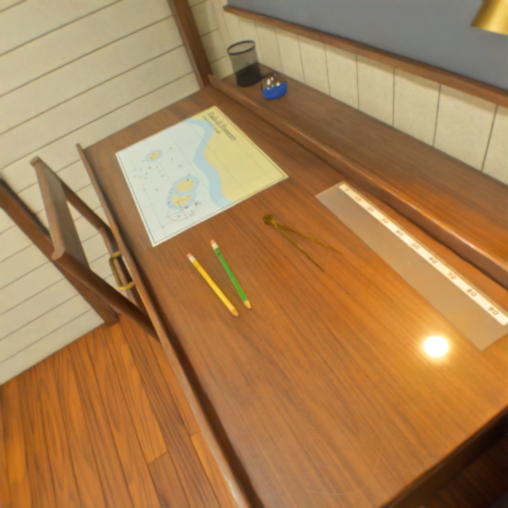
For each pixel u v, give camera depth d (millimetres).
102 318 1631
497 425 526
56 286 1517
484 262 514
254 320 562
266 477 422
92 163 994
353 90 844
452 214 601
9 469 1342
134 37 1190
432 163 688
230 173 810
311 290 572
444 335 479
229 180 795
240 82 1065
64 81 1164
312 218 669
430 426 416
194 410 471
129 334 1617
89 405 1440
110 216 780
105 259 1559
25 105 1148
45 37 1074
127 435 1328
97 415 1405
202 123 984
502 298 491
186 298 619
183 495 1160
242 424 467
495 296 496
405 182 672
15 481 1307
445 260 550
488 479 1002
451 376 445
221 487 1150
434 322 493
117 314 1700
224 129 937
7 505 1257
